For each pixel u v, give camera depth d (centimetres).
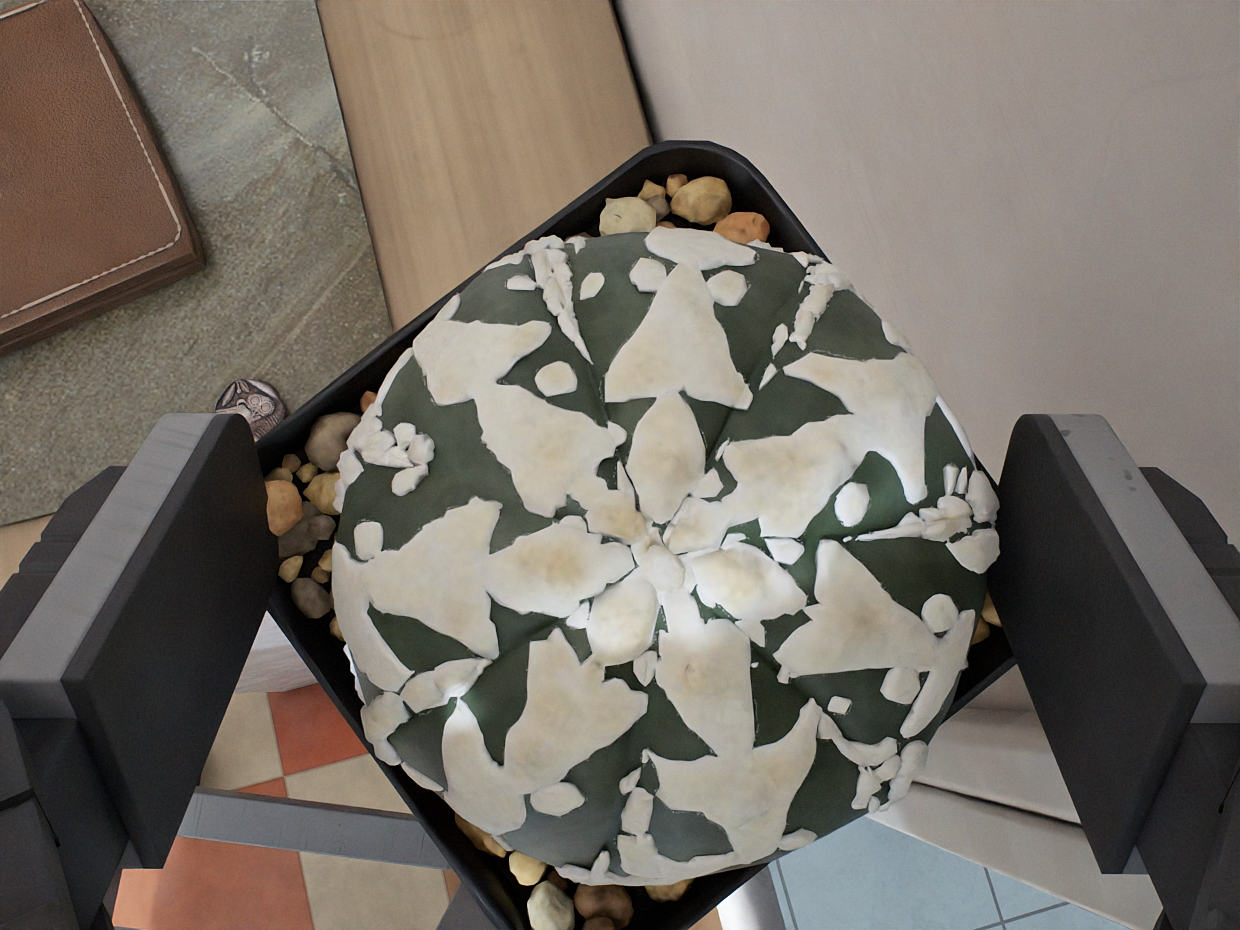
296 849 84.6
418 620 9.1
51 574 8.9
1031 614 10.1
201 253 36.6
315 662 11.2
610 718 8.8
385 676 9.4
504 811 9.2
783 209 11.7
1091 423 9.9
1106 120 13.9
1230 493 13.3
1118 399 15.2
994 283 17.9
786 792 9.1
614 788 9.2
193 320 36.8
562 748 8.8
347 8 39.9
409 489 9.4
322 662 11.4
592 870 9.8
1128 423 15.1
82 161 35.9
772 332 9.7
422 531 9.1
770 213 11.9
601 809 9.3
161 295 36.9
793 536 9.0
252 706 106.6
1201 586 8.1
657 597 8.8
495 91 39.5
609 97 39.7
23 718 7.6
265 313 37.0
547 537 8.8
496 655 9.0
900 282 21.7
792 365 9.3
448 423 9.3
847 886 106.0
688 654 8.7
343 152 38.4
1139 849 8.3
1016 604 10.5
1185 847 7.6
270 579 11.3
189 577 9.2
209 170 38.0
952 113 17.9
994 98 16.4
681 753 8.9
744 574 8.7
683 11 32.7
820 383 9.3
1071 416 10.1
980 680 11.4
